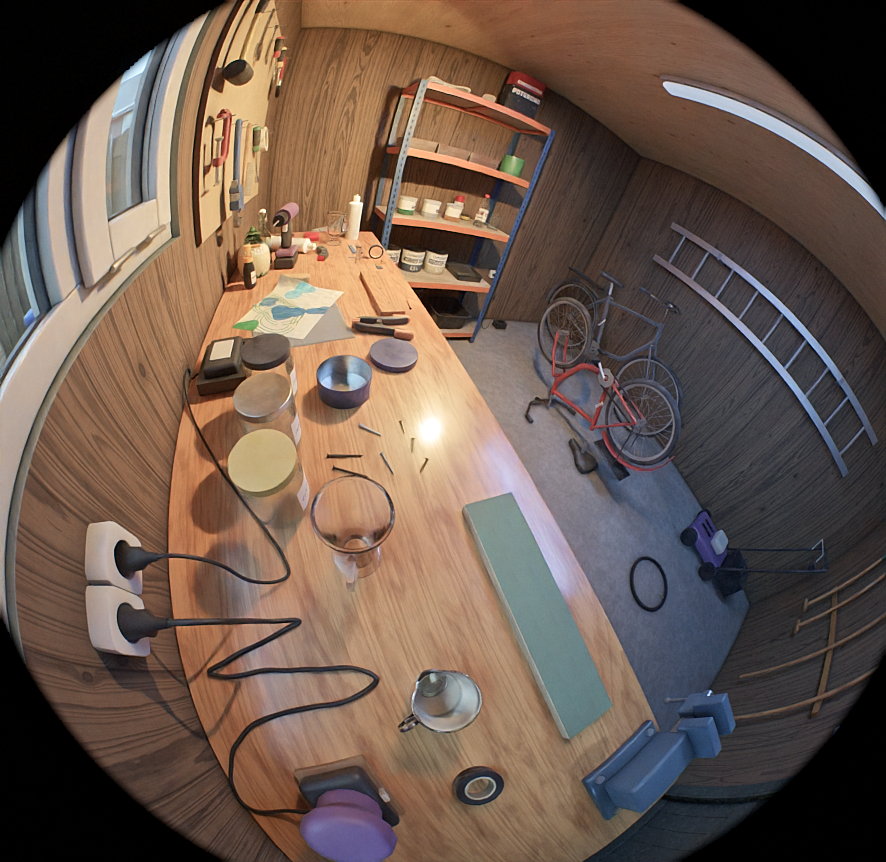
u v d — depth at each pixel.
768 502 1.352
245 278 0.660
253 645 0.238
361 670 0.263
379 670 0.273
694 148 0.811
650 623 1.206
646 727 0.234
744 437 1.551
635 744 0.213
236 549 0.309
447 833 0.115
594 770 0.193
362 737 0.208
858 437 0.577
